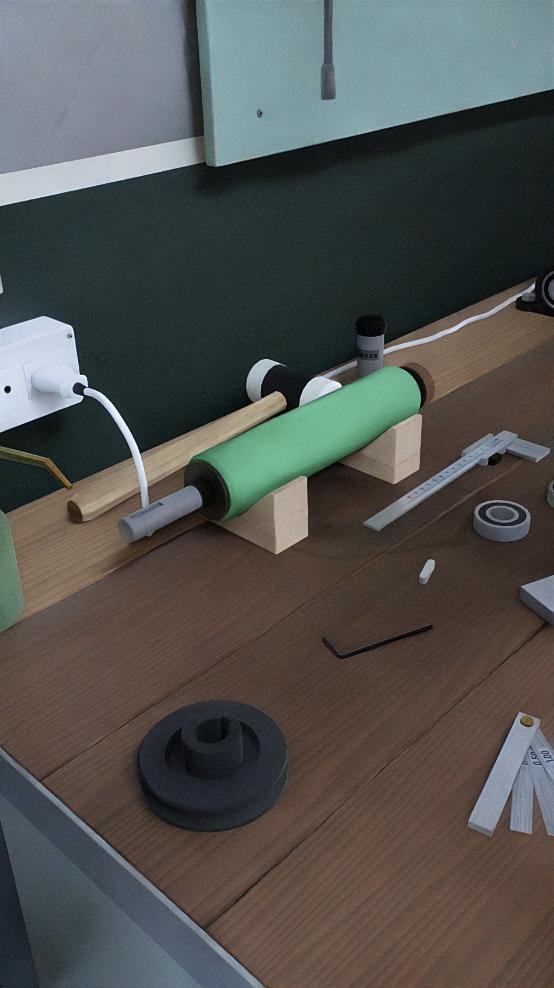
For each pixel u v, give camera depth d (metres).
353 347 1.207
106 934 0.805
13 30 0.754
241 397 1.085
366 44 0.990
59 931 0.896
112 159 0.857
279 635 0.702
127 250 0.902
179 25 0.863
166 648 0.692
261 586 0.756
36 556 0.804
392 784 0.575
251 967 0.476
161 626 0.715
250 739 0.591
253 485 0.775
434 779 0.578
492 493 0.874
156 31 0.848
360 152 1.095
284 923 0.496
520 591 0.728
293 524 0.797
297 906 0.505
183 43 0.872
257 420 0.972
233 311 1.031
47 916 0.905
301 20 0.915
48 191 0.821
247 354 1.069
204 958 0.497
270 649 0.688
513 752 0.588
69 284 0.868
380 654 0.680
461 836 0.541
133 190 0.885
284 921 0.497
